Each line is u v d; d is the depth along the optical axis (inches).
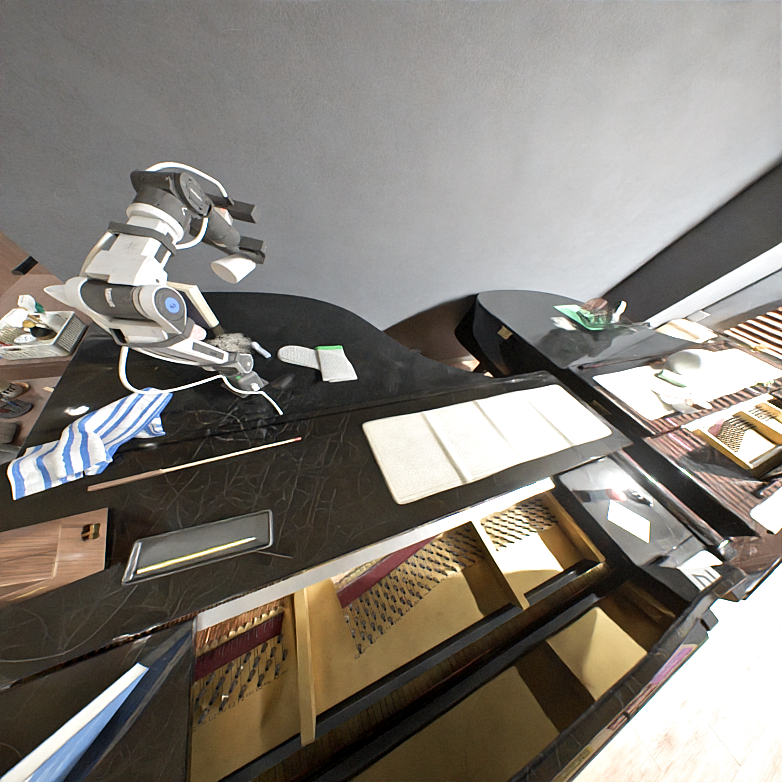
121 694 11.86
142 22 17.96
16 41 17.35
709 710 39.60
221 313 34.63
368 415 25.32
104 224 27.87
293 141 25.92
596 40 25.26
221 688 15.07
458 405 28.29
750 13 26.62
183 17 18.21
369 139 27.46
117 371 25.14
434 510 19.78
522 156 33.50
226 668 15.62
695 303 68.38
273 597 16.66
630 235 54.74
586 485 26.08
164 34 18.61
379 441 23.34
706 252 57.93
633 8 23.95
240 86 21.76
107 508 16.26
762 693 42.04
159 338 13.13
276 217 32.03
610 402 33.50
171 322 12.48
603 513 24.17
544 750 8.25
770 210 49.52
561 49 25.16
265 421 22.48
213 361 18.68
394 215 36.06
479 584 21.18
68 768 10.84
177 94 21.23
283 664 16.10
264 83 21.97
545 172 36.40
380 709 19.22
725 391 40.09
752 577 29.31
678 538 23.60
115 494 17.12
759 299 65.50
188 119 22.65
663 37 26.46
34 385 32.84
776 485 29.71
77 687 12.77
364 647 17.54
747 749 37.35
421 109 26.39
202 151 24.76
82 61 18.69
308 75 22.24
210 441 20.80
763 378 45.59
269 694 15.19
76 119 20.98
